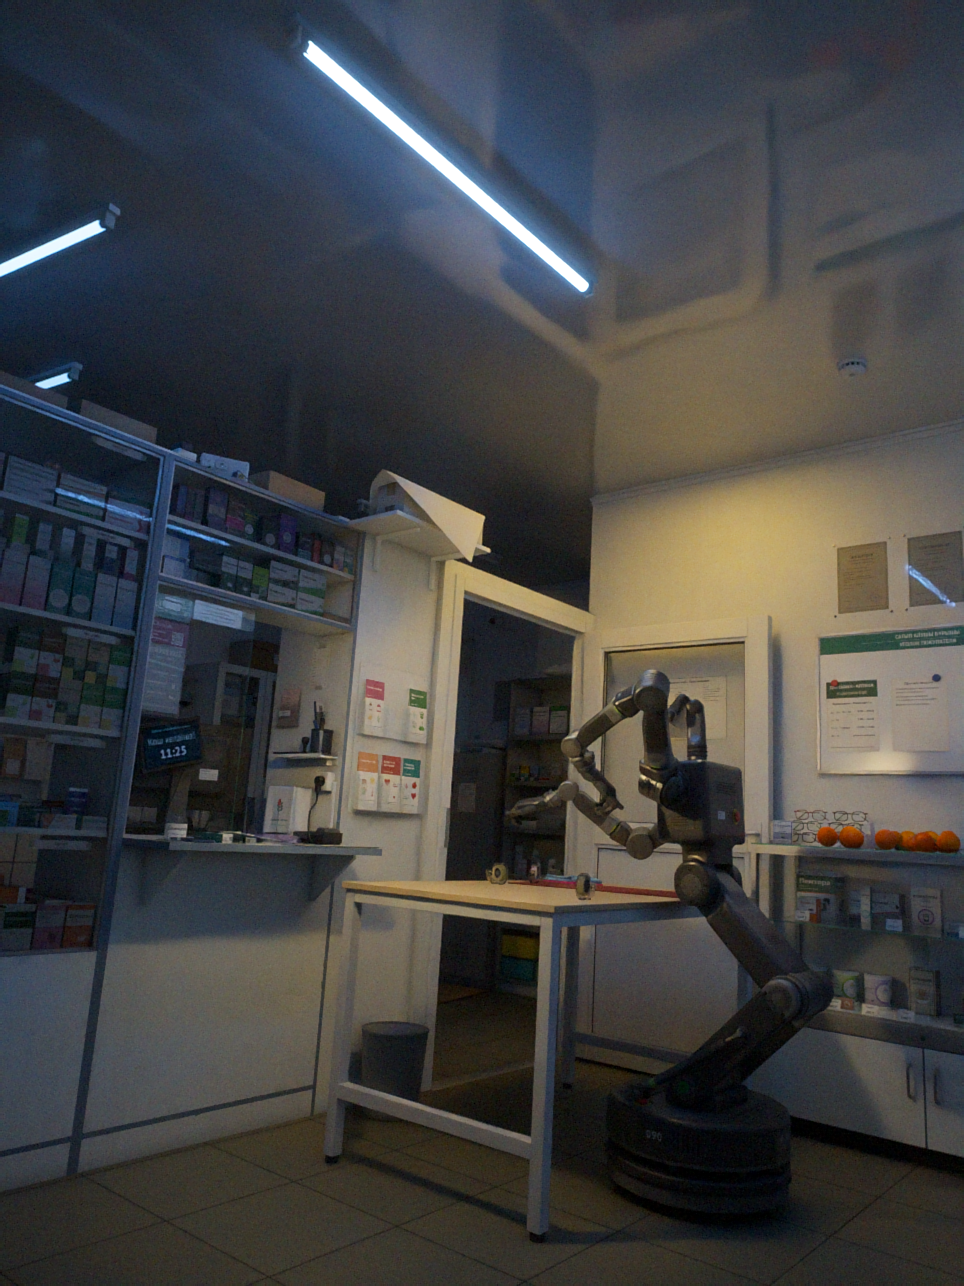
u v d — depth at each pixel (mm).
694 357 3492
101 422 2858
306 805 3486
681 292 3085
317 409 4125
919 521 3888
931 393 3654
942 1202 2741
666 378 3662
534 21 2092
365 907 3466
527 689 6484
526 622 6842
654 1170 2544
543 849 6339
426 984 3636
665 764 2701
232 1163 2709
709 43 2121
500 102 2330
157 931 2814
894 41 2087
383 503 3519
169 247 3009
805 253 2846
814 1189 2784
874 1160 3082
